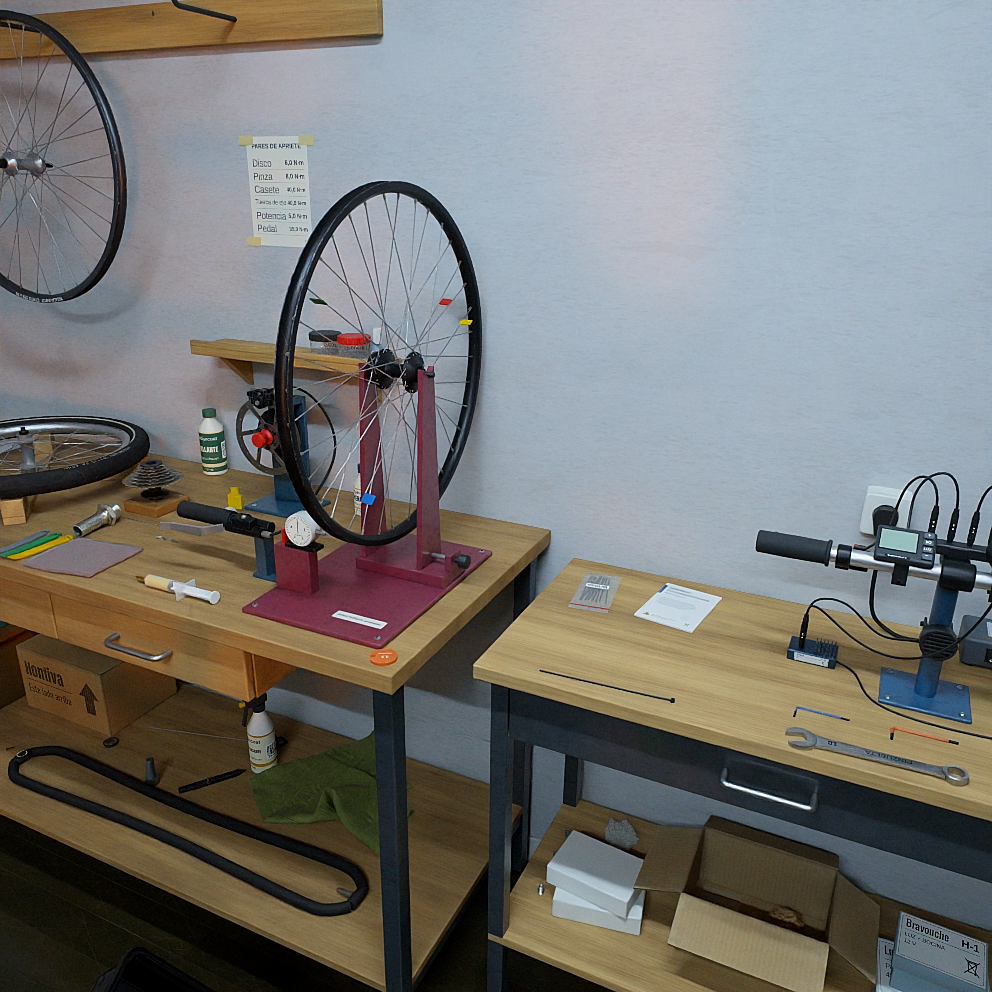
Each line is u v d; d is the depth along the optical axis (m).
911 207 1.246
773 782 1.163
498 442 1.672
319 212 1.684
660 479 1.550
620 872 1.535
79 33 1.774
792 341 1.376
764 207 1.332
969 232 1.225
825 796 1.136
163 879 1.658
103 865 1.950
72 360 2.128
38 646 2.129
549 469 1.642
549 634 1.386
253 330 1.849
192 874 1.671
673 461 1.528
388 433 1.780
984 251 1.225
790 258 1.339
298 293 1.110
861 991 1.405
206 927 1.793
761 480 1.470
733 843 1.564
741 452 1.469
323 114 1.612
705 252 1.391
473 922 1.815
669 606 1.477
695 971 1.436
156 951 1.736
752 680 1.266
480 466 1.707
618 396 1.534
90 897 1.863
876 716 1.184
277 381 1.110
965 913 1.558
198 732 2.099
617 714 1.210
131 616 1.380
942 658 1.166
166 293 1.923
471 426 1.687
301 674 2.127
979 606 1.380
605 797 1.834
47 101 1.897
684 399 1.484
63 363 2.146
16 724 2.119
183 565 1.496
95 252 1.978
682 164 1.364
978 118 1.179
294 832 1.783
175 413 2.030
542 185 1.473
